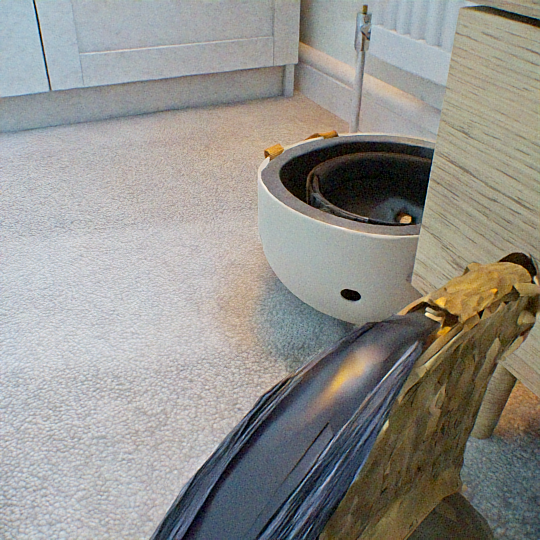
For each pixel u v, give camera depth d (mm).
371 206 709
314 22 1180
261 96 1232
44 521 428
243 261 719
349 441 154
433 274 408
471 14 324
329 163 649
